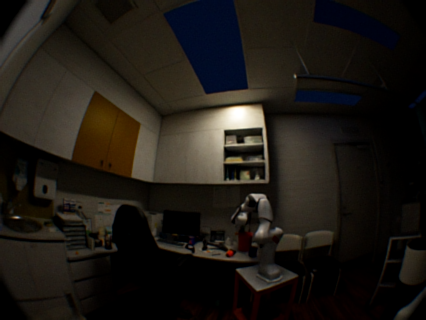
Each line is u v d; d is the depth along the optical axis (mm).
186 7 665
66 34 432
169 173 1938
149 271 796
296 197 1740
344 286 871
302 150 1871
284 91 1599
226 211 1938
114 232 856
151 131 1973
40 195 560
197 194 2105
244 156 2053
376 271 723
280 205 1773
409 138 1106
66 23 356
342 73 1048
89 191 1224
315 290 1071
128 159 1529
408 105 782
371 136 1540
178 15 729
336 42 725
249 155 2038
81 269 585
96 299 564
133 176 1598
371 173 1432
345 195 1524
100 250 865
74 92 762
